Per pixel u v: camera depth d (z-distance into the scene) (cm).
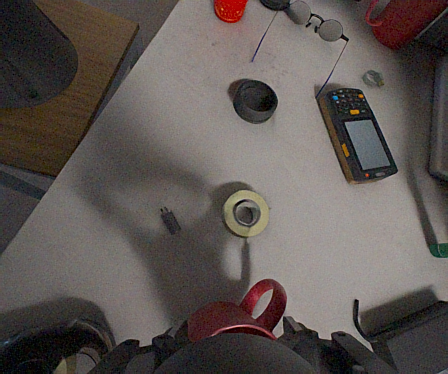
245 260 27.5
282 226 29.7
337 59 40.8
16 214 116.0
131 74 32.0
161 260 25.8
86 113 49.6
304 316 26.9
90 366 21.9
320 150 34.3
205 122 32.0
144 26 165.6
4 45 39.2
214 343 7.0
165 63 33.6
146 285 24.8
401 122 39.3
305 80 37.9
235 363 5.7
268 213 27.8
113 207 26.4
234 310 20.8
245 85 32.6
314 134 34.9
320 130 35.4
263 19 40.2
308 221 30.6
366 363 10.5
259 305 26.3
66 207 25.5
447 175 35.7
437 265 32.3
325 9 44.3
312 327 26.7
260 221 27.3
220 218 28.4
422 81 43.4
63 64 48.3
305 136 34.5
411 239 32.8
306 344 12.5
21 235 23.9
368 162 32.1
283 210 30.3
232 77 35.2
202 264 26.5
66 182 26.3
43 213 24.9
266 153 32.4
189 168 29.6
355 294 28.9
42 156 45.3
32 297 22.6
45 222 24.7
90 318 23.0
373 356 11.1
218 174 30.1
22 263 23.2
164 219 26.5
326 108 35.1
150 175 28.3
